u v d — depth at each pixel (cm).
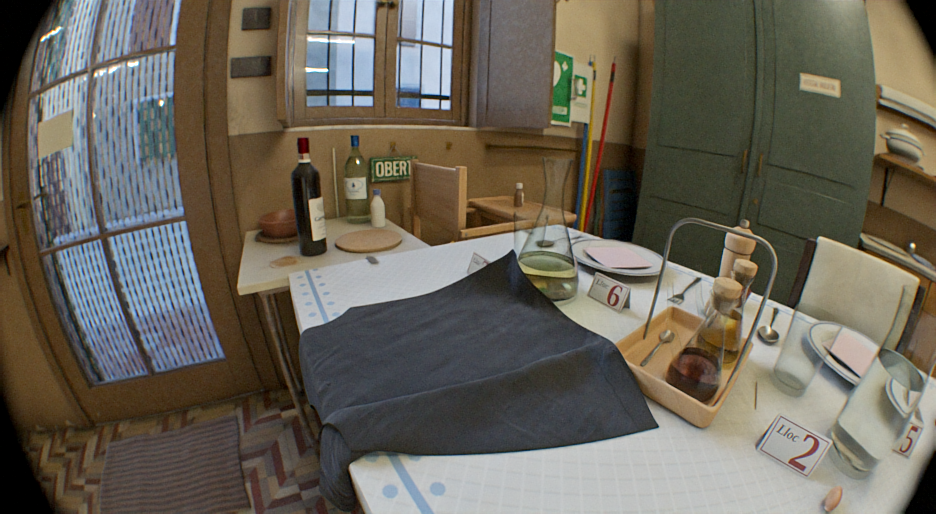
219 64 76.3
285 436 99.9
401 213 135.8
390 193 130.1
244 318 106.9
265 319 113.5
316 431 105.0
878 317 34.1
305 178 71.2
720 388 32.1
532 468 25.0
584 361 37.5
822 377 30.6
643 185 170.0
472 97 145.4
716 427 27.3
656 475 23.1
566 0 147.7
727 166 129.1
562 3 147.4
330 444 26.2
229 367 108.2
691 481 21.8
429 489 22.7
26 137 30.8
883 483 10.3
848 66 65.1
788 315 48.5
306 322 44.8
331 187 115.1
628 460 25.1
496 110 132.1
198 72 73.7
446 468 24.8
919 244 67.0
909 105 52.0
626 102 204.8
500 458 26.0
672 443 26.3
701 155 138.9
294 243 87.5
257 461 86.7
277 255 78.1
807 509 14.4
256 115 91.0
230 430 95.0
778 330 43.9
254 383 116.4
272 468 85.8
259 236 89.3
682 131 143.9
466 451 26.5
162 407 91.1
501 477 24.2
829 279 44.6
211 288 97.5
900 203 76.9
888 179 81.9
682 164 148.1
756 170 117.5
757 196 119.6
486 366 38.0
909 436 11.1
